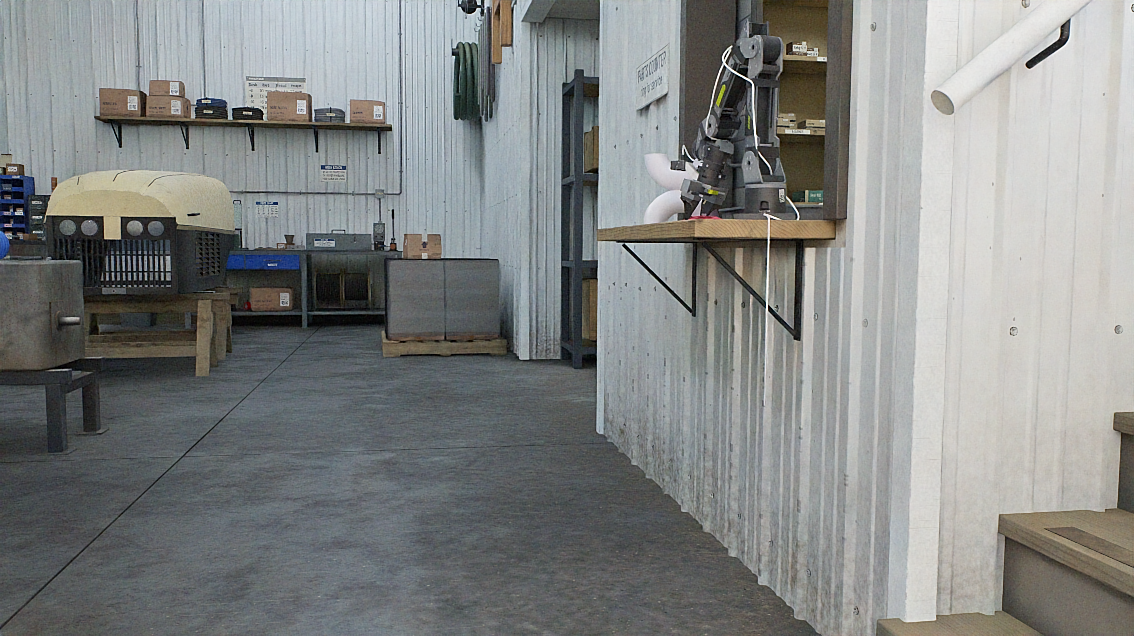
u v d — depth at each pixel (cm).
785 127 404.4
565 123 716.4
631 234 252.2
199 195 670.2
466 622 215.8
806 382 214.1
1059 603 160.8
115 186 592.5
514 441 419.6
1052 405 174.9
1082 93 170.8
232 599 229.1
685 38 298.6
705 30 299.2
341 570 250.1
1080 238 173.2
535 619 217.7
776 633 210.6
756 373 246.2
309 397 540.1
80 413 483.9
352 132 1072.3
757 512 247.3
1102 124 172.1
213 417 474.7
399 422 463.9
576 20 720.5
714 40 300.0
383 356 744.3
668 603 228.1
